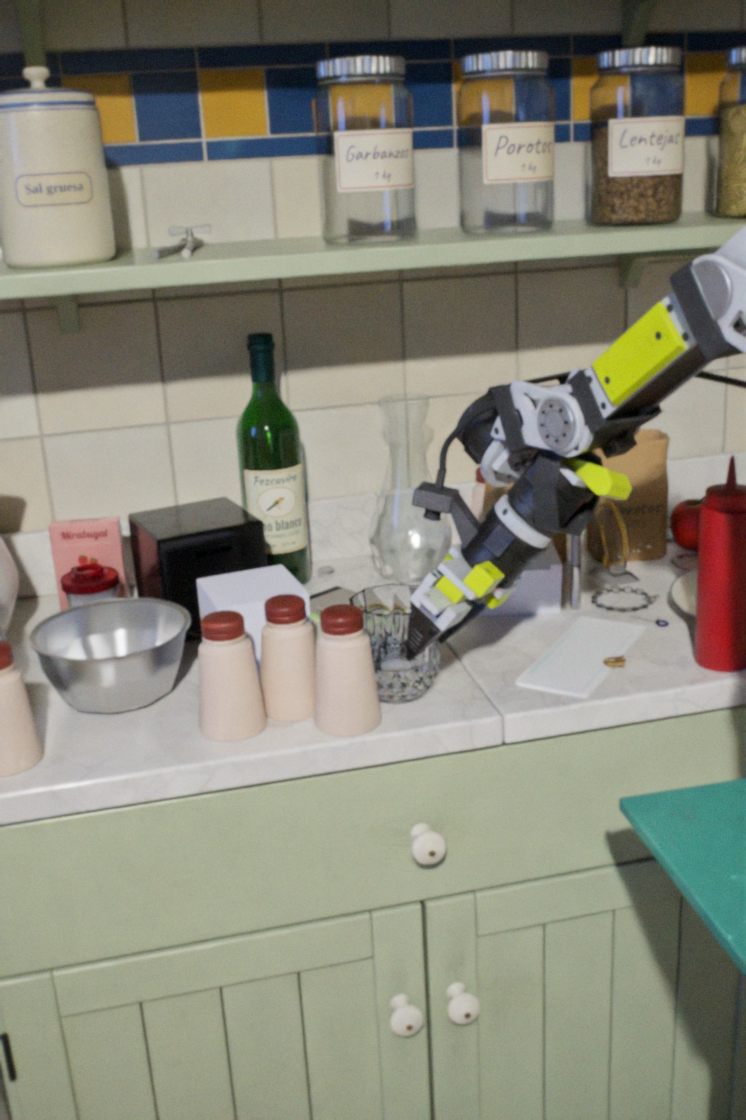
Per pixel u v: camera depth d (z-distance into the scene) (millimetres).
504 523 1010
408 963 1126
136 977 1061
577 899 1150
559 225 1344
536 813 1107
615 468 1385
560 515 1000
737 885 819
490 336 1475
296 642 1046
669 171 1247
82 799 983
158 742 1039
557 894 1142
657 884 1168
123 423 1402
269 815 1041
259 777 1016
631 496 1395
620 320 1509
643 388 870
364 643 1022
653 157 1236
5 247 1136
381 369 1455
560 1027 1205
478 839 1101
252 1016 1112
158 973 1065
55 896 1016
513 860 1118
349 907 1091
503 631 1239
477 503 1456
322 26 1317
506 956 1160
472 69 1194
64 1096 1083
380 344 1445
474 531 1034
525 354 1493
